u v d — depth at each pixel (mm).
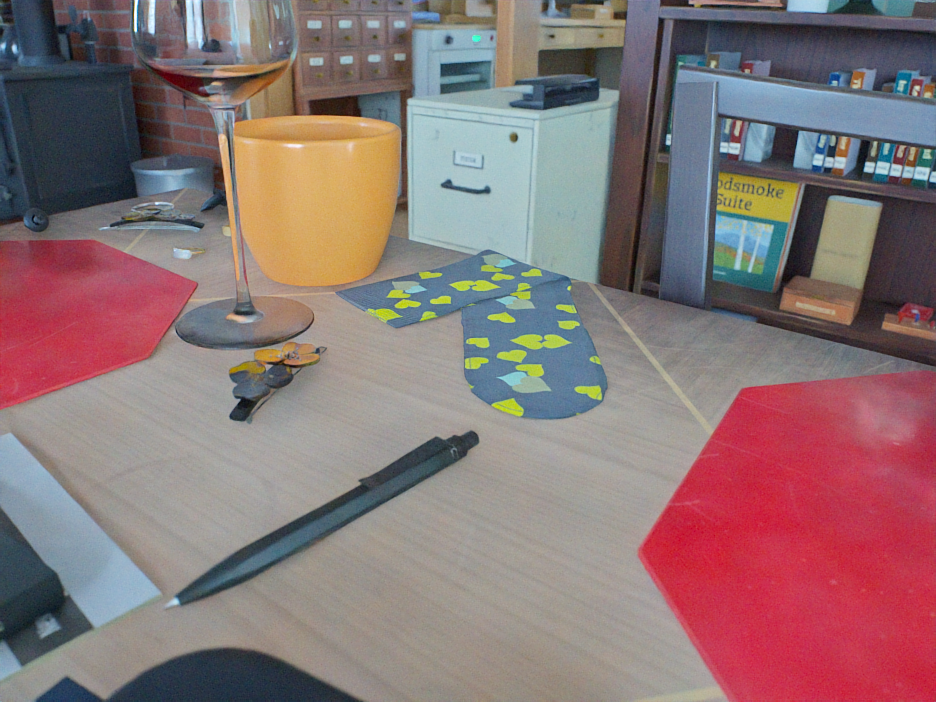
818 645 221
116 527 266
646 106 1837
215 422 336
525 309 466
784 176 1709
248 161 452
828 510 283
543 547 264
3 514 266
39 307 449
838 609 235
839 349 428
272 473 301
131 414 340
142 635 221
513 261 541
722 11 1648
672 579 246
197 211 673
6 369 372
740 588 243
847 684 207
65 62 2968
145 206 683
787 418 347
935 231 1784
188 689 159
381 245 512
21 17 2819
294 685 162
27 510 269
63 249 555
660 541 264
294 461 309
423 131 1816
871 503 287
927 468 311
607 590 244
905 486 298
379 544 263
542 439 330
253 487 291
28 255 540
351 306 469
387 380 378
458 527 273
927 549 262
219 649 174
